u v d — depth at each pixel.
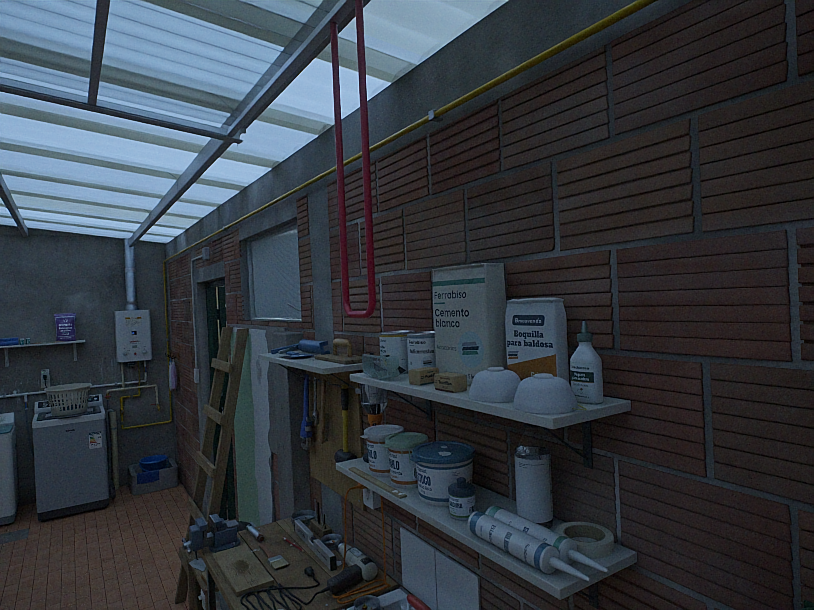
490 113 1.351
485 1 1.325
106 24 1.220
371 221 1.072
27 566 3.879
